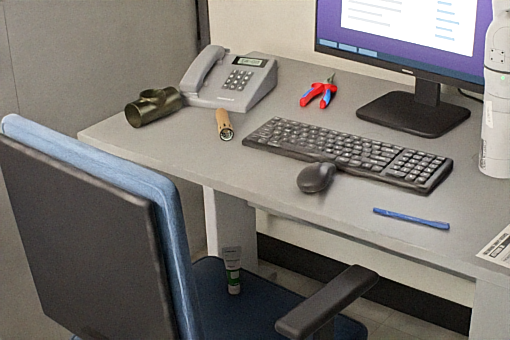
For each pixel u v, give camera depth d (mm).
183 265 1217
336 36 1972
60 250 1394
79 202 1269
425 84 1951
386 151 1726
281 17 2330
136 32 2287
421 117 1902
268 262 2743
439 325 2398
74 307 1463
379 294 2497
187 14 2472
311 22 2273
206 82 2055
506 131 1602
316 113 1973
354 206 1575
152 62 2378
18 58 1928
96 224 1264
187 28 2488
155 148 1834
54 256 1422
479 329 1451
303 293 2580
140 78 2346
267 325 1695
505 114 1587
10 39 1893
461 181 1646
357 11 1909
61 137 1304
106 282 1330
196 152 1808
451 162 1682
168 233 1193
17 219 1460
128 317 1334
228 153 1798
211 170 1729
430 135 1820
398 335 2372
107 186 1198
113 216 1217
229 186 1676
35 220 1409
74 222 1311
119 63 2253
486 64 1571
